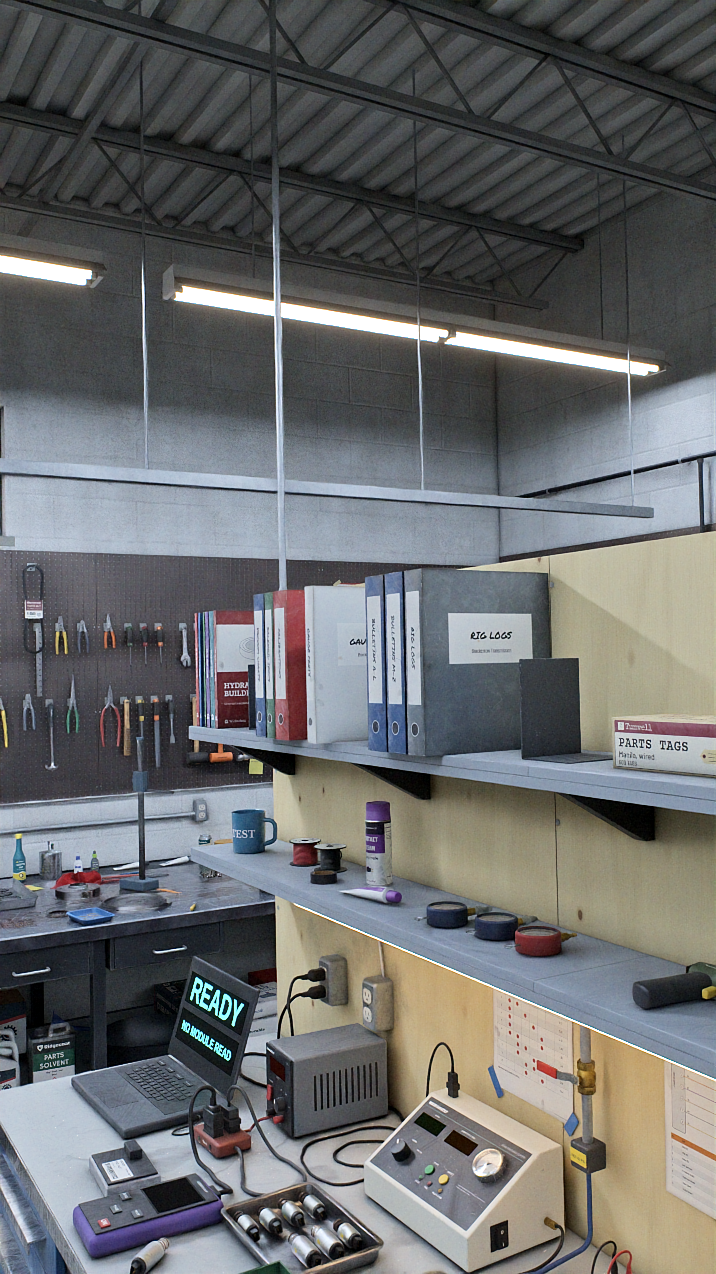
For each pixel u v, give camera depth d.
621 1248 1.665
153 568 5.246
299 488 3.700
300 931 2.627
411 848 2.185
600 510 4.398
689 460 4.992
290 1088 2.109
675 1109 1.563
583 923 1.736
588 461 5.676
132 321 5.252
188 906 4.227
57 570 5.009
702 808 1.222
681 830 1.553
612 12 3.752
